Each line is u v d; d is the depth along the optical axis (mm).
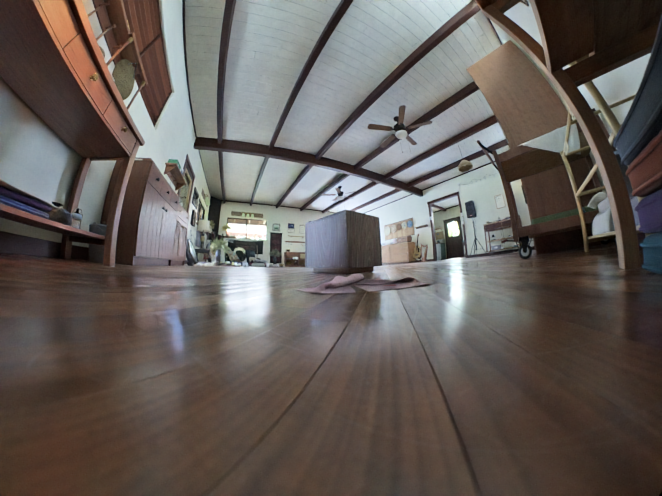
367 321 202
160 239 1434
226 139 3557
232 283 609
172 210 1738
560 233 636
